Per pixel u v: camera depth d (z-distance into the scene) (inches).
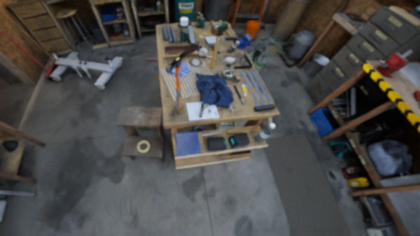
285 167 61.16
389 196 43.75
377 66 41.90
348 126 53.51
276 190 57.22
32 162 61.32
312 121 71.30
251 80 39.70
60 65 80.61
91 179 58.77
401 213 40.60
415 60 44.80
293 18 87.35
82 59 91.94
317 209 53.50
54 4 72.53
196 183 58.78
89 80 82.92
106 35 88.98
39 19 71.26
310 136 67.82
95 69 76.38
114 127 69.18
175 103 35.92
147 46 96.30
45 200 54.54
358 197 55.07
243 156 49.42
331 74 63.71
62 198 55.14
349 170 56.91
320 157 63.12
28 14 67.84
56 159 62.15
